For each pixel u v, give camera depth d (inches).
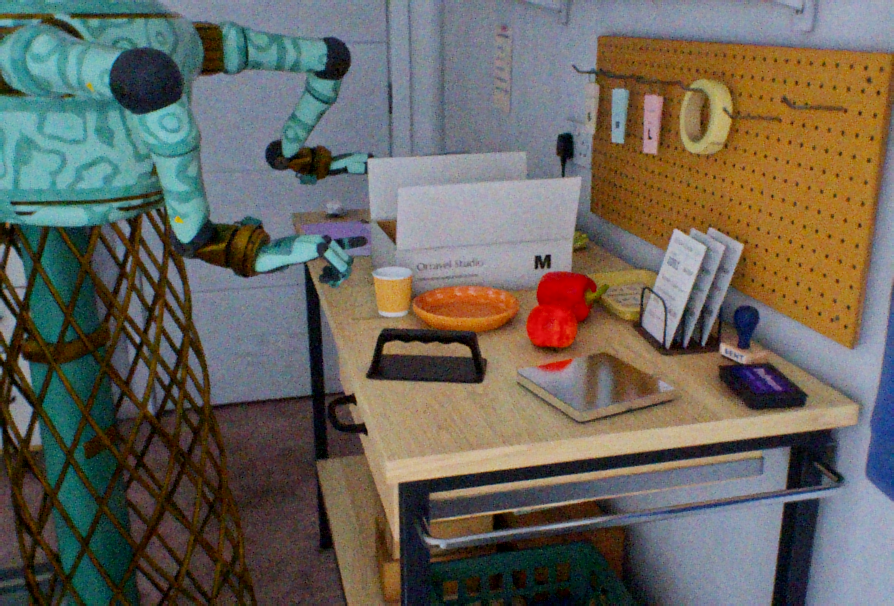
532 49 83.15
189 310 55.49
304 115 62.34
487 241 57.13
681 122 52.03
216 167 114.44
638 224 62.64
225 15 109.32
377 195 63.75
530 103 84.89
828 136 42.15
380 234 60.52
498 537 36.72
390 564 65.75
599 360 45.40
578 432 39.11
